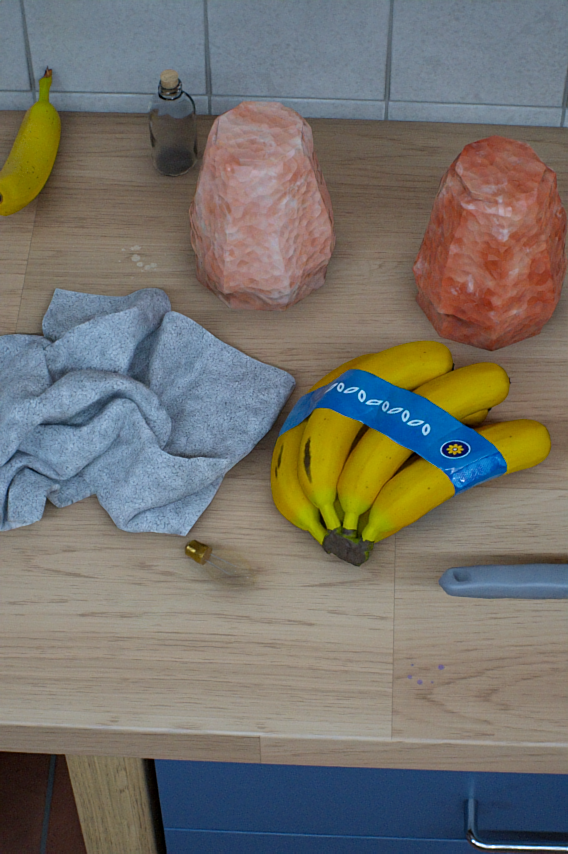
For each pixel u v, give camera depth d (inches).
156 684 53.12
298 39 63.43
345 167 64.71
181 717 52.52
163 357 58.00
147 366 58.93
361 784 56.12
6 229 63.07
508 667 53.44
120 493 55.44
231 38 63.52
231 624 54.26
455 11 62.13
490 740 52.11
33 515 54.86
